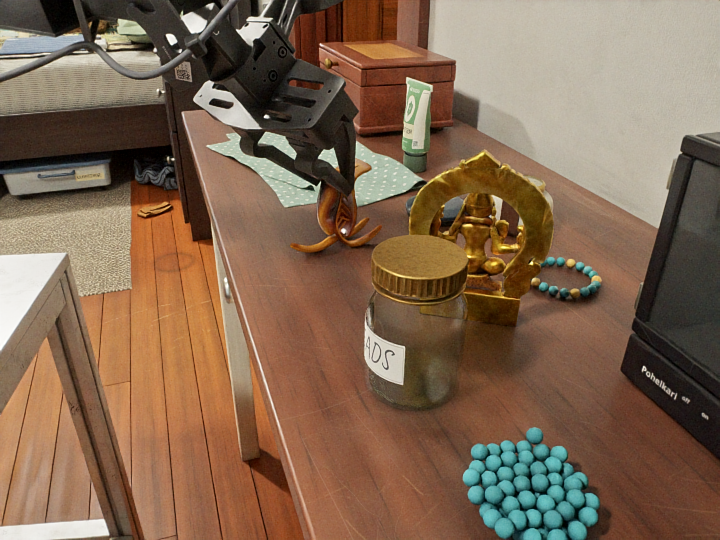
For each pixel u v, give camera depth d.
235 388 1.203
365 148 0.749
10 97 2.339
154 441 1.353
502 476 0.283
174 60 0.354
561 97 0.729
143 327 1.755
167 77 0.389
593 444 0.329
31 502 1.196
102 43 2.480
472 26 0.901
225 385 1.529
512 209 0.547
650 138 0.604
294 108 0.400
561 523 0.261
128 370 1.577
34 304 0.657
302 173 0.513
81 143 2.463
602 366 0.391
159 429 1.387
